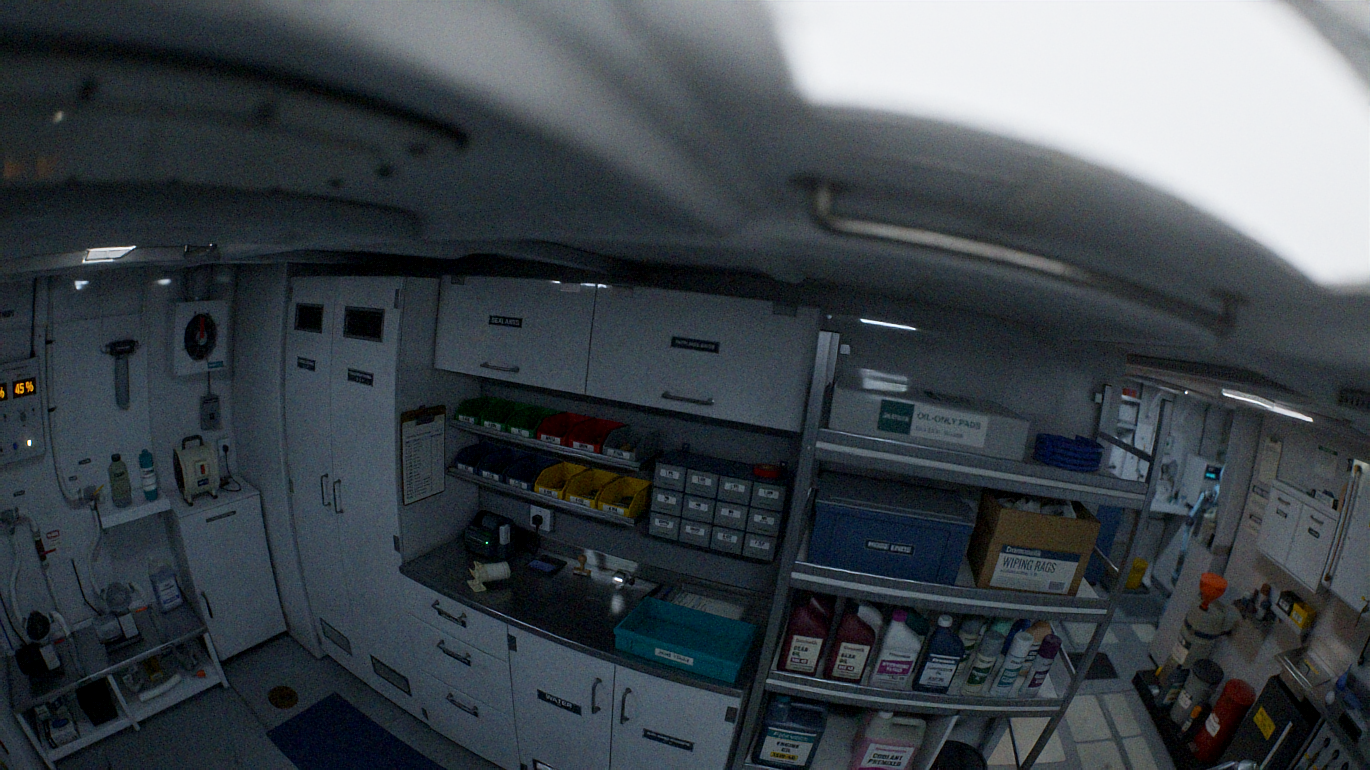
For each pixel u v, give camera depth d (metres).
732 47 0.213
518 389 1.949
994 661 1.178
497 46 0.185
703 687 1.333
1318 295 0.155
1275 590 1.277
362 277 1.561
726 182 0.485
